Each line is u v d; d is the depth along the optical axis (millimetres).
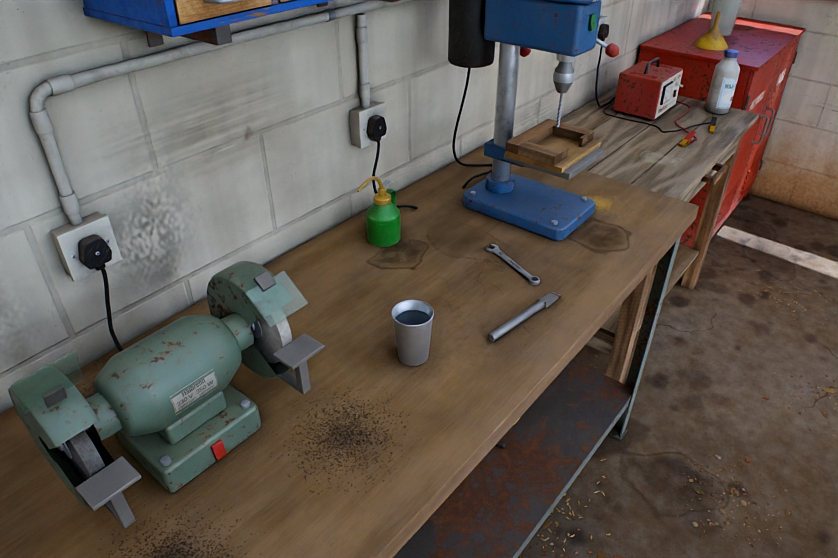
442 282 1281
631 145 2019
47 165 914
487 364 1079
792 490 1844
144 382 789
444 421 972
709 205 2479
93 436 809
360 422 971
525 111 2022
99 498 705
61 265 989
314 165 1361
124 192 1031
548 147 1401
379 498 856
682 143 2010
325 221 1457
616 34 2368
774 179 3339
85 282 1034
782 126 3191
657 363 2319
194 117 1083
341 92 1342
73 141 931
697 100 2392
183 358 827
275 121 1229
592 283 1277
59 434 689
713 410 2121
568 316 1187
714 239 3054
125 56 945
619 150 1985
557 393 1923
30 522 818
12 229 907
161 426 820
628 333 2048
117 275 1078
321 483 877
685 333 2462
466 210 1533
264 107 1195
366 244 1404
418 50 1490
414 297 1239
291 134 1275
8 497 850
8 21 800
